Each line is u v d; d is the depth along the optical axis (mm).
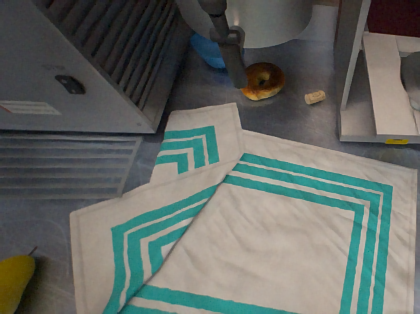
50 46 288
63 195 377
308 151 508
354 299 394
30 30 270
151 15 439
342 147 527
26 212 380
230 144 486
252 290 375
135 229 383
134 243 371
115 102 376
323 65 634
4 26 264
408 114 315
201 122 499
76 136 422
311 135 528
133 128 436
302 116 548
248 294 372
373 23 553
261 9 335
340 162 507
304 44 660
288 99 564
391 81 338
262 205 438
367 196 481
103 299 340
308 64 627
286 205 444
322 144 522
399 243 448
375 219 462
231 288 372
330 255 420
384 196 487
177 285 363
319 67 629
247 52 613
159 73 462
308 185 469
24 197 367
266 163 480
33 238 366
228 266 385
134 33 393
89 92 354
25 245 360
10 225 369
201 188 427
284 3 346
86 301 341
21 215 377
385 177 508
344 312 384
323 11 602
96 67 323
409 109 319
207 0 246
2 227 366
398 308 398
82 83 339
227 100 536
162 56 471
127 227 387
